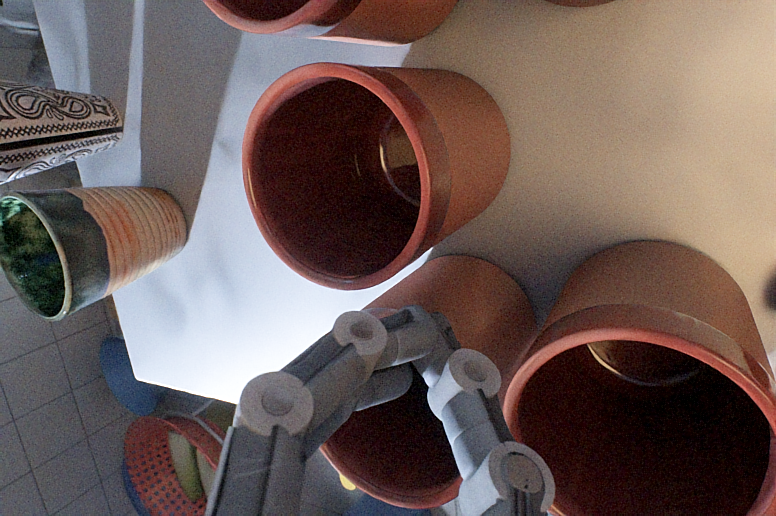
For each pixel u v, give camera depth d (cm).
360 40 21.6
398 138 26.4
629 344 23.6
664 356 23.0
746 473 15.8
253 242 34.8
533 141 23.8
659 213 22.0
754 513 14.4
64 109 33.6
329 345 11.6
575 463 19.0
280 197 20.9
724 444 18.0
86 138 35.3
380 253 21.4
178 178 36.7
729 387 20.2
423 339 12.8
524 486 11.1
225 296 37.9
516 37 22.8
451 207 18.2
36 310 32.4
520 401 17.1
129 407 190.1
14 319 167.5
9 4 121.6
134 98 36.6
